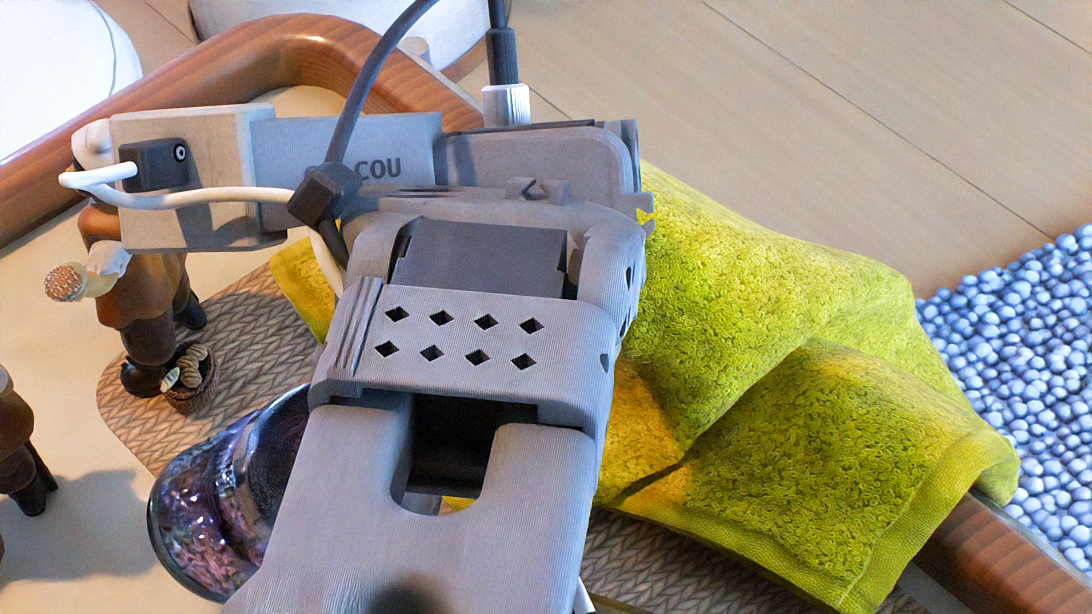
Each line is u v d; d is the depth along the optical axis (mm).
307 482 358
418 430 386
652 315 564
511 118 478
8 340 666
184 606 598
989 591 544
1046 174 1718
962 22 1830
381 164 456
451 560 342
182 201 440
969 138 1752
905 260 1688
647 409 580
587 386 360
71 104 1371
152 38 1971
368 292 380
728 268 564
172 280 605
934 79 1796
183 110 451
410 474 388
